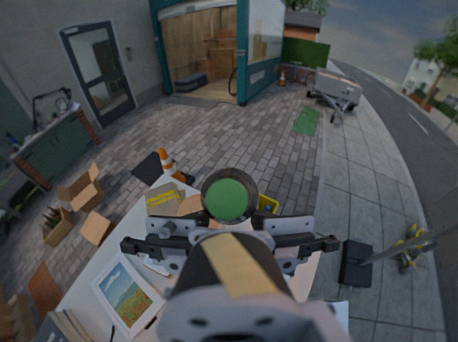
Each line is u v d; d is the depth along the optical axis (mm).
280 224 108
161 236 87
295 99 3044
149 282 327
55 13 665
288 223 108
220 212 96
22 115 898
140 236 423
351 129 2272
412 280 624
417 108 5600
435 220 346
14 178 796
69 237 963
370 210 1202
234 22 3373
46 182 1270
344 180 1485
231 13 3163
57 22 757
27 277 533
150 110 2775
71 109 1412
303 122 2317
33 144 988
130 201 1326
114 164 1698
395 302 560
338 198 1333
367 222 1119
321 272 890
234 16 3216
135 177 1544
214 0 1434
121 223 447
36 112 1070
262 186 1462
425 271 625
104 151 1905
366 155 1788
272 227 108
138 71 2585
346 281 746
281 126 2209
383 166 1633
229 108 2628
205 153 1795
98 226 941
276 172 1582
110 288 283
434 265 621
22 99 826
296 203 1323
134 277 320
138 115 2662
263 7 1722
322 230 1125
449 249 228
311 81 2864
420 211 1073
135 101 2888
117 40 1784
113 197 1348
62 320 153
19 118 870
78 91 1635
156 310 264
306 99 3092
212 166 1648
